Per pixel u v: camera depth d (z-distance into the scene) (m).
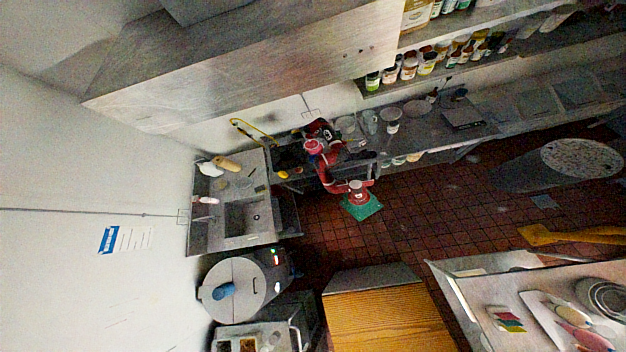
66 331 0.831
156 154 1.564
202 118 0.749
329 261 2.168
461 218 2.051
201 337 1.359
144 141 1.507
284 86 0.660
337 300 1.354
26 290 0.777
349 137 1.829
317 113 1.759
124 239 1.148
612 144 1.933
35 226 0.858
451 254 1.930
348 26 0.499
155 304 1.174
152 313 1.143
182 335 1.250
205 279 1.448
